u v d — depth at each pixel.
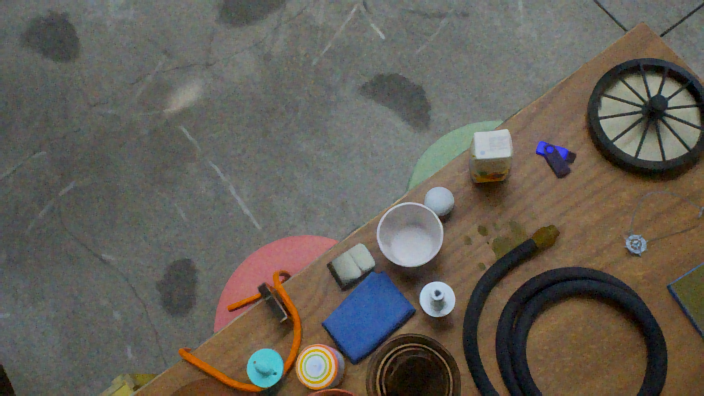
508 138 0.722
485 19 1.498
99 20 1.668
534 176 0.808
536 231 0.774
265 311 0.813
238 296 0.989
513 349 0.738
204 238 1.453
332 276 0.812
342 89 1.505
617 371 0.730
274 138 1.496
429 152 1.016
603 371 0.733
